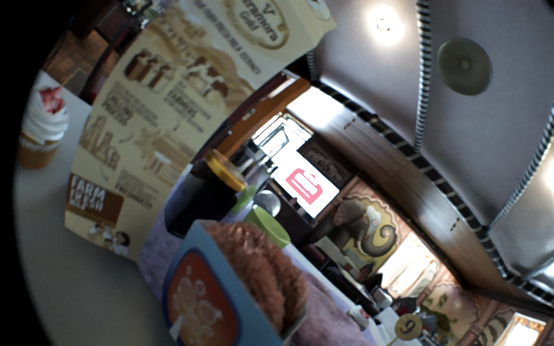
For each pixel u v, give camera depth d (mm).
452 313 2530
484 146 934
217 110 74
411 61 953
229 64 63
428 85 967
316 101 2678
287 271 100
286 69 2104
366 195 3487
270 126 4022
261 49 67
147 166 63
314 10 84
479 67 446
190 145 75
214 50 54
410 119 1495
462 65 489
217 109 74
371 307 868
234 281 63
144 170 63
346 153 3505
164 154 67
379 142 2286
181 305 67
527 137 502
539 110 308
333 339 157
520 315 919
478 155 1048
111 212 55
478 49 361
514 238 1025
